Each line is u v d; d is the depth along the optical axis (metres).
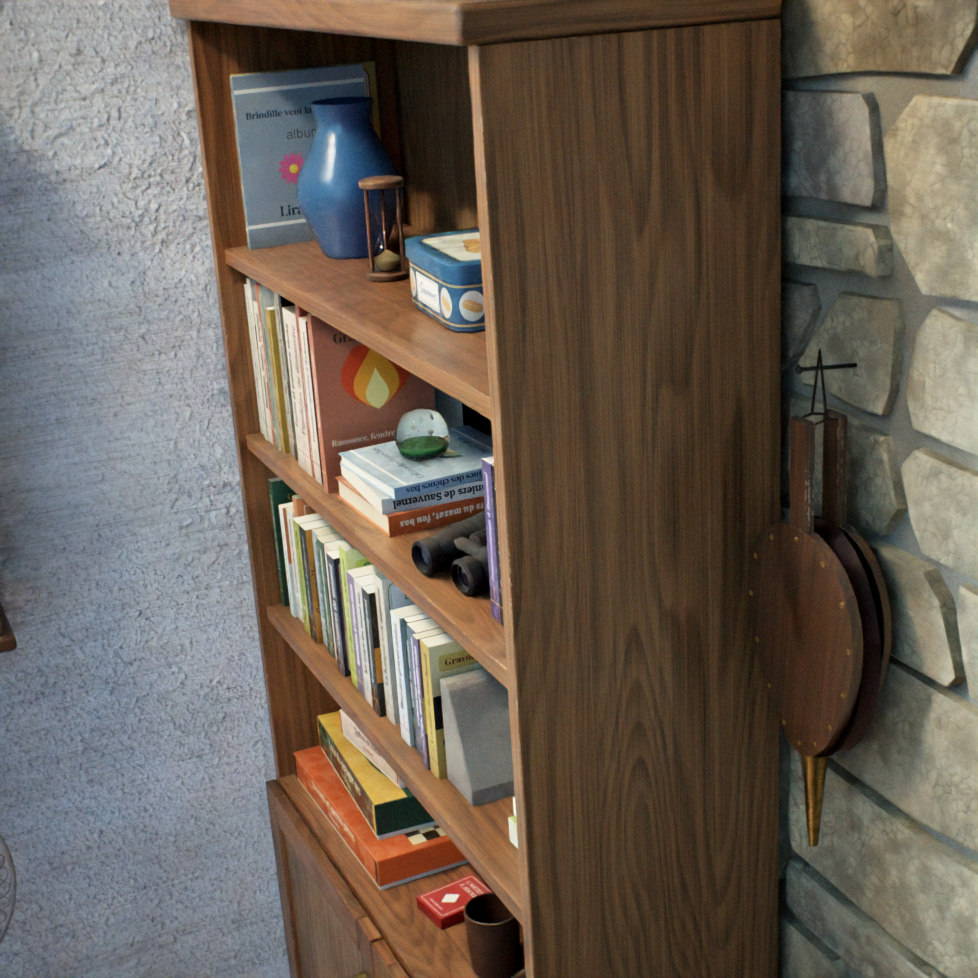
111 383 2.261
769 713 1.635
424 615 1.921
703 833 1.645
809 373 1.507
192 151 2.214
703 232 1.433
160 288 2.251
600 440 1.451
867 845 1.569
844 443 1.427
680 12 1.353
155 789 2.476
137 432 2.298
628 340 1.433
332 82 2.189
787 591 1.488
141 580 2.366
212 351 2.310
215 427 2.346
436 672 1.849
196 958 2.597
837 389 1.470
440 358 1.589
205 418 2.336
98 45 2.119
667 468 1.492
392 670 2.007
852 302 1.422
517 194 1.345
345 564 2.073
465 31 1.277
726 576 1.559
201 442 2.344
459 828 1.789
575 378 1.421
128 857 2.491
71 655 2.354
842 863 1.614
